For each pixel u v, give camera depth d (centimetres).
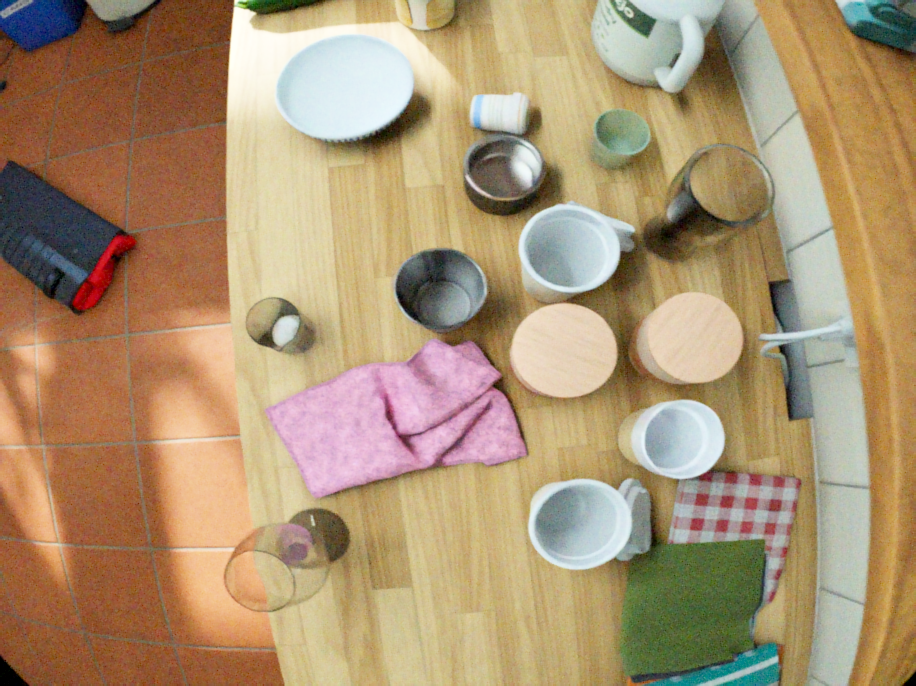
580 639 69.5
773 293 82.4
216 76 174.8
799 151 67.9
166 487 158.9
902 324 19.9
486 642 69.4
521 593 70.3
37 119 173.5
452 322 74.2
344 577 70.4
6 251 157.3
